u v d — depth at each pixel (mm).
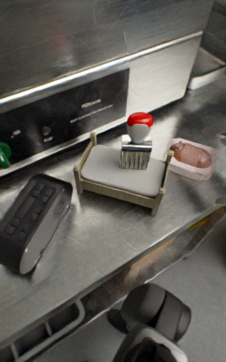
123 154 360
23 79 317
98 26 320
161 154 485
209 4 394
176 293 1196
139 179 389
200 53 677
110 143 498
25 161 425
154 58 414
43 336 941
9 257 314
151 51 400
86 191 436
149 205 395
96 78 379
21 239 316
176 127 526
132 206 421
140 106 486
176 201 428
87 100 401
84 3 291
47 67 323
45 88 345
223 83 613
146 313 514
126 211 416
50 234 378
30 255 334
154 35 379
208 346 1081
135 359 365
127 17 333
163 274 1243
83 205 420
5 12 255
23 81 319
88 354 1058
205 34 662
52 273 359
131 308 553
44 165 465
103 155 414
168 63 441
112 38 344
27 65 307
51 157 472
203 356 1061
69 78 355
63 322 967
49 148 433
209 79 591
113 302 1013
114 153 417
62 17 289
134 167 392
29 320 326
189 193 437
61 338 942
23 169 454
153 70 433
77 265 366
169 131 519
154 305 514
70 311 989
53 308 334
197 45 448
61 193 364
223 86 606
